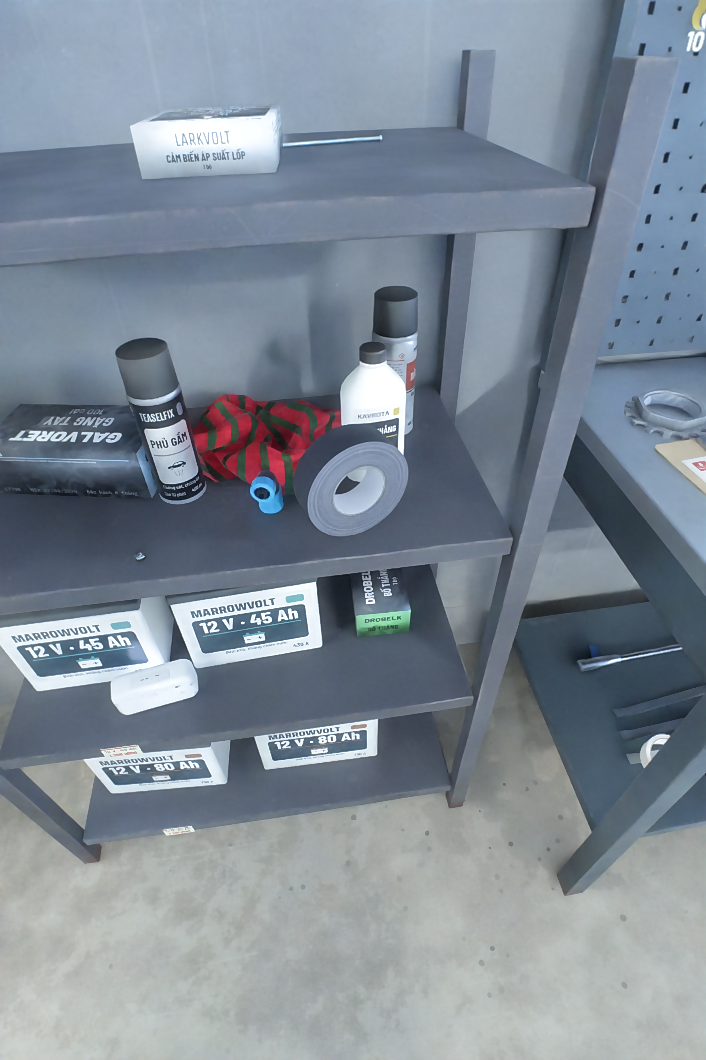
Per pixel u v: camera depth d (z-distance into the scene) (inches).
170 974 41.06
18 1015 39.17
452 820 49.07
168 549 26.39
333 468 23.59
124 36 24.65
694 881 44.78
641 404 32.29
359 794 46.45
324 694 37.03
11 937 42.85
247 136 18.06
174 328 34.27
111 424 29.43
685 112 27.86
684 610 28.82
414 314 28.62
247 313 34.30
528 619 55.89
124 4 23.90
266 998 39.92
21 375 34.81
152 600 36.62
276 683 37.73
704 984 39.66
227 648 37.67
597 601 61.31
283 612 36.24
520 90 28.29
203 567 25.46
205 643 36.84
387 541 26.47
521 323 37.37
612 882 44.99
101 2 23.73
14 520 28.25
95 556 26.14
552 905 43.93
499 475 46.48
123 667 37.06
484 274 34.74
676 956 41.04
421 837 48.08
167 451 26.65
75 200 16.52
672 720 47.03
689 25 25.31
